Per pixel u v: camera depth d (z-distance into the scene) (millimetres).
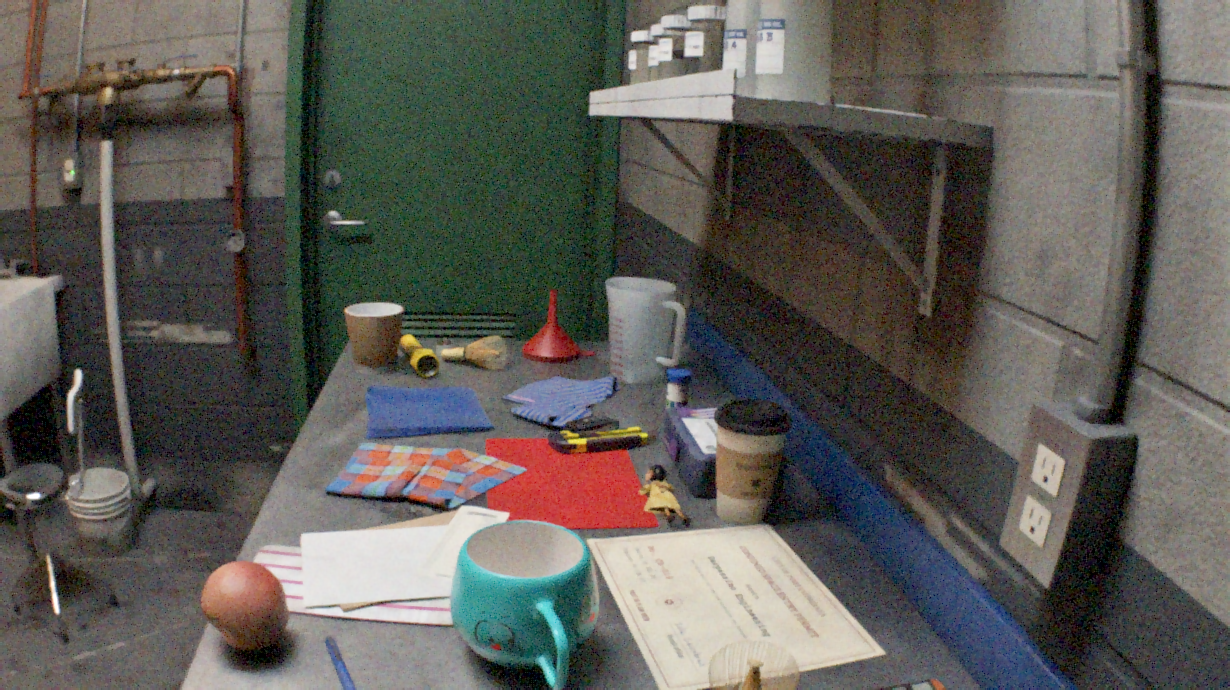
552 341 1578
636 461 1136
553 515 966
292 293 2538
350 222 2606
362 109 2584
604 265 2640
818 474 1048
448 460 1092
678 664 694
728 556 886
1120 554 496
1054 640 562
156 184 2394
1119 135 474
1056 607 568
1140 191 469
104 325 2485
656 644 724
